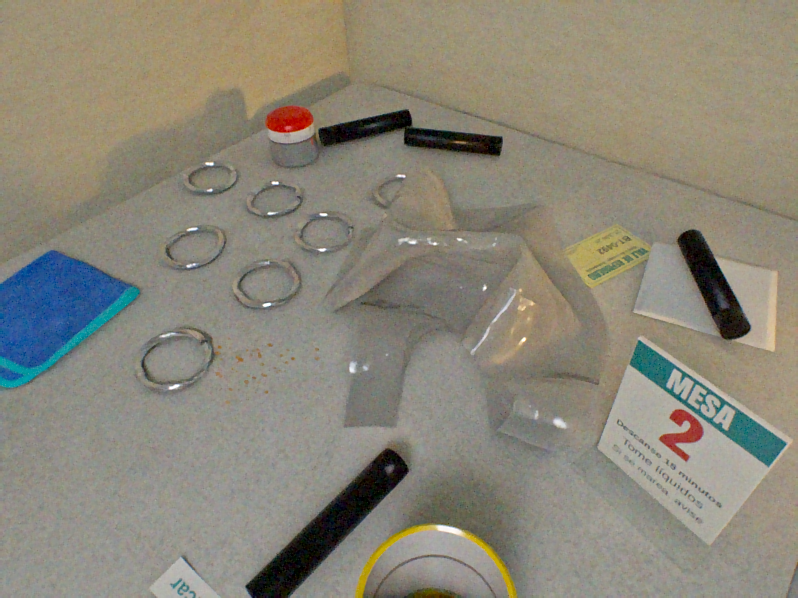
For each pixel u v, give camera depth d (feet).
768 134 2.173
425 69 2.977
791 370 1.631
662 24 2.183
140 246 2.119
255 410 1.582
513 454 1.464
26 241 2.280
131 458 1.486
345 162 2.504
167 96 2.499
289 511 1.372
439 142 2.512
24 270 1.979
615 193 2.279
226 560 1.294
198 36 2.499
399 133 2.676
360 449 1.486
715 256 1.985
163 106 2.503
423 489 1.402
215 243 2.120
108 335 1.801
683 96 2.281
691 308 1.810
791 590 2.108
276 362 1.703
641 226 2.123
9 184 2.146
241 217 2.233
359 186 2.366
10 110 2.051
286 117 2.381
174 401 1.612
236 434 1.529
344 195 2.322
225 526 1.350
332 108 2.877
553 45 2.488
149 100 2.442
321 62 3.126
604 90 2.462
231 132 2.843
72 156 2.285
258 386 1.641
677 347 1.703
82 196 2.383
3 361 1.697
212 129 2.749
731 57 2.105
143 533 1.344
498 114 2.858
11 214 2.195
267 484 1.423
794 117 2.091
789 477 1.400
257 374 1.673
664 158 2.468
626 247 2.031
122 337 1.793
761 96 2.117
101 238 2.160
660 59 2.256
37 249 2.123
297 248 2.086
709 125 2.282
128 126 2.415
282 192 2.350
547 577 1.249
